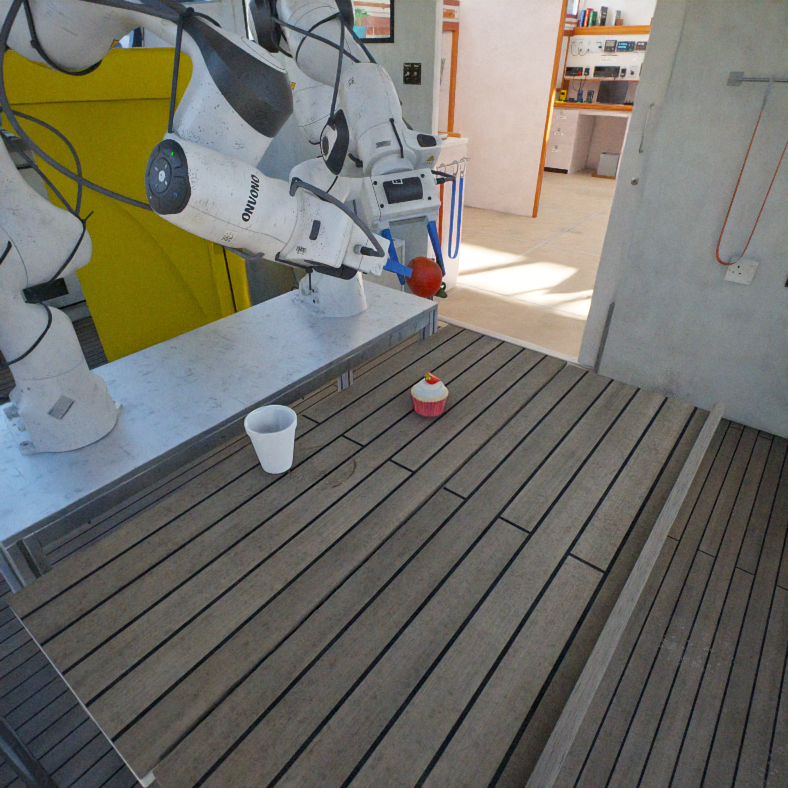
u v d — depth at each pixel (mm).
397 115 830
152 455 928
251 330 1344
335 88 854
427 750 501
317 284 1394
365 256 641
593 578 665
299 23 932
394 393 1020
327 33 929
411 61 2406
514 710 532
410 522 741
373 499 779
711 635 1394
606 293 2369
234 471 830
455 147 2942
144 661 572
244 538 716
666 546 1645
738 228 1905
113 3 471
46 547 1641
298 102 1185
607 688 1278
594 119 6668
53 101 1570
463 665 570
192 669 564
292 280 2725
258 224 542
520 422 941
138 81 1599
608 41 6058
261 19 1031
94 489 856
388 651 583
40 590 647
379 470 832
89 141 1658
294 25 939
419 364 1115
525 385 1045
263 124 548
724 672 1311
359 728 517
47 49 564
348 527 733
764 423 2131
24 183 783
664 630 1406
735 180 1851
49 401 897
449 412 966
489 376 1073
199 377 1150
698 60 1774
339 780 480
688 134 1879
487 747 504
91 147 1667
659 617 1438
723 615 1443
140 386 1119
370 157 814
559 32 4129
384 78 832
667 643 1375
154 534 722
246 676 567
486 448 879
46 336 849
